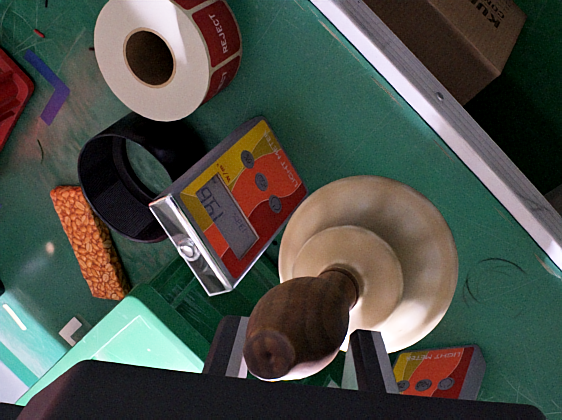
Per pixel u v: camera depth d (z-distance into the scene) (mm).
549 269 439
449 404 127
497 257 452
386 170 455
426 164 440
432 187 446
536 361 481
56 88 547
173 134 487
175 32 416
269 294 177
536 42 1137
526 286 453
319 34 425
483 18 972
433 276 286
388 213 284
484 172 424
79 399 116
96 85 528
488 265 458
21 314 754
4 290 740
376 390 153
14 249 693
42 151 595
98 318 689
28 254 686
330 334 170
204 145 511
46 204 631
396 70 415
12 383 858
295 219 309
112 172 543
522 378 495
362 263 250
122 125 483
